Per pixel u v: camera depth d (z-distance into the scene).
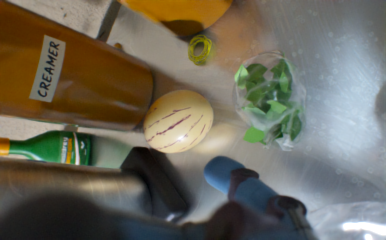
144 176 0.285
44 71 0.202
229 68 0.269
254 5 0.258
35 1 0.413
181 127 0.222
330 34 0.201
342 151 0.183
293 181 0.207
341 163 0.183
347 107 0.185
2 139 0.307
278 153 0.221
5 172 0.135
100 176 0.221
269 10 0.245
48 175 0.166
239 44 0.264
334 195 0.182
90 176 0.209
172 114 0.223
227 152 0.256
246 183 0.104
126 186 0.243
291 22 0.227
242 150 0.246
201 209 0.266
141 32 0.389
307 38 0.215
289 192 0.208
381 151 0.163
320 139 0.197
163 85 0.333
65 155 0.389
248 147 0.242
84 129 0.470
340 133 0.187
